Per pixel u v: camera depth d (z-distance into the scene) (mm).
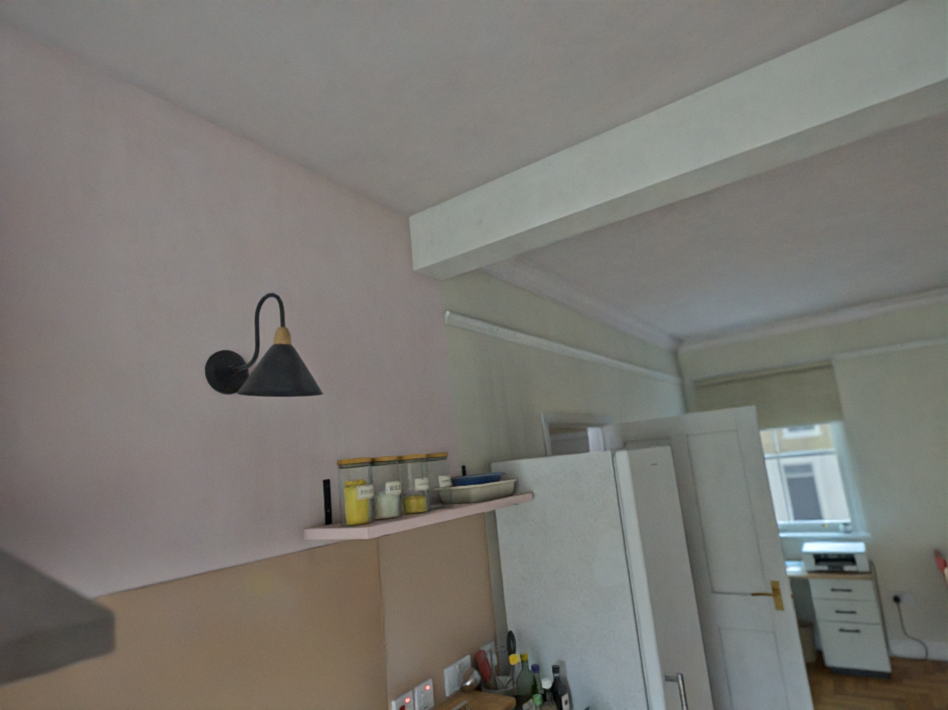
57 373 1109
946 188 2457
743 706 2976
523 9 1244
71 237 1176
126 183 1294
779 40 1425
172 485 1254
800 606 4801
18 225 1101
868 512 4595
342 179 1875
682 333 5101
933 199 2566
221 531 1329
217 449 1359
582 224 1885
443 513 1645
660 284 3477
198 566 1268
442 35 1295
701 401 5405
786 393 5000
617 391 3878
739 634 3018
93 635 658
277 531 1454
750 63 1501
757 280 3609
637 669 1870
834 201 2474
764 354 5145
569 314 3407
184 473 1281
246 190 1574
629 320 4232
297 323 1637
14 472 1023
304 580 1489
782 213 2550
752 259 3170
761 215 2548
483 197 2000
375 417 1835
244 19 1195
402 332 2034
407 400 1987
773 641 2921
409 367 2030
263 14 1187
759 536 2990
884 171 2229
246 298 1507
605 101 1601
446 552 2002
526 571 2138
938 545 4327
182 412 1304
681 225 2569
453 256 2055
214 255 1451
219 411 1381
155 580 1188
